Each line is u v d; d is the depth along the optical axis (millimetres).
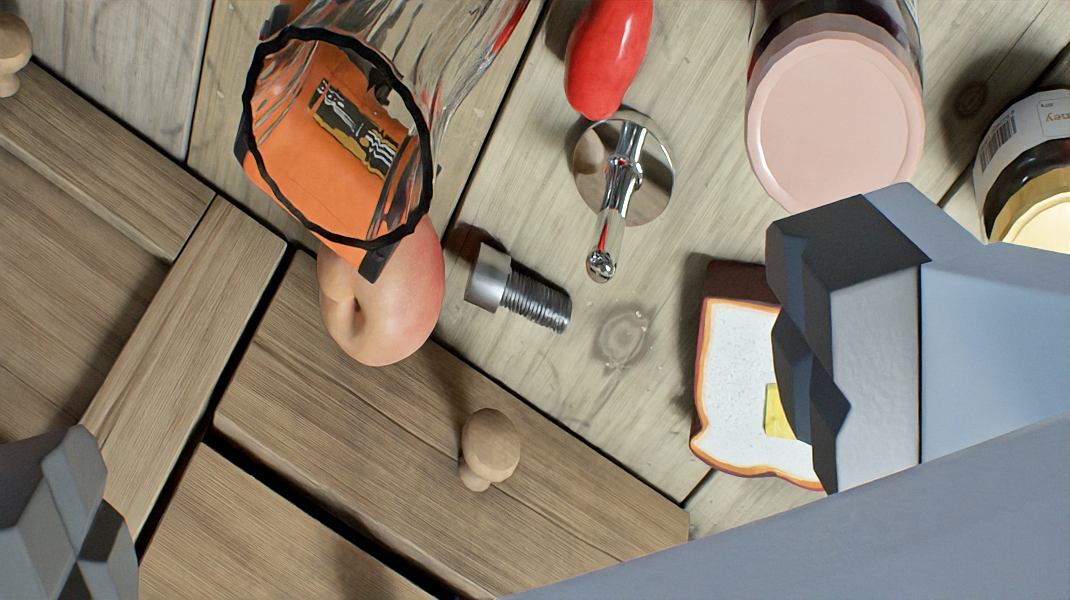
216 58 548
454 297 605
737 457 581
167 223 572
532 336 605
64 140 564
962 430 73
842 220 82
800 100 338
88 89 591
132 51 562
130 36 556
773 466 577
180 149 599
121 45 562
